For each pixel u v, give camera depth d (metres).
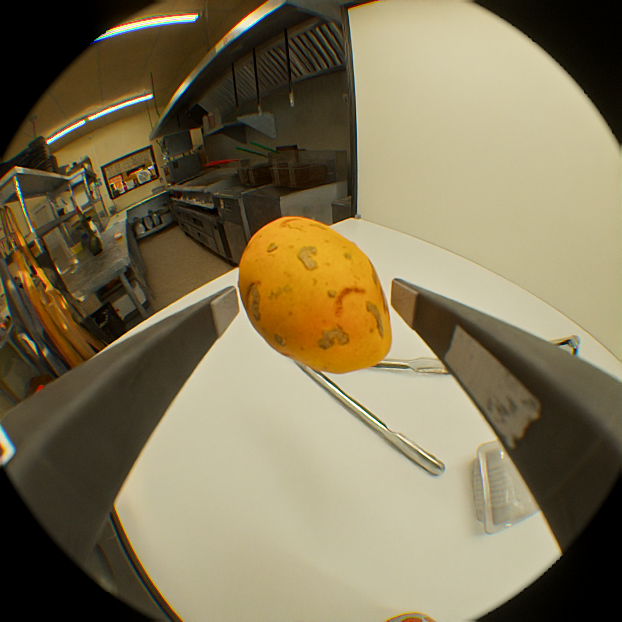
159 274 2.541
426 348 0.389
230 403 0.335
